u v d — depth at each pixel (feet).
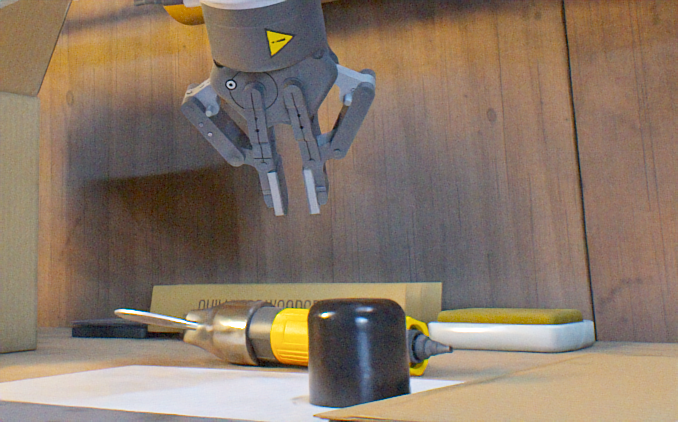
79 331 4.014
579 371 2.100
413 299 3.377
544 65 3.613
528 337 3.006
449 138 3.767
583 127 3.503
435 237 3.735
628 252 3.356
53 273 4.743
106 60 4.775
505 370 2.545
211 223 4.295
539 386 1.873
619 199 3.399
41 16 3.494
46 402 2.098
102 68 4.781
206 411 1.927
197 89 2.404
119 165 4.627
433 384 2.269
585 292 3.411
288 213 4.096
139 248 4.486
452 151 3.752
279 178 2.443
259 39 2.187
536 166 3.571
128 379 2.485
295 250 4.050
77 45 4.895
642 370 2.092
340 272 3.925
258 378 2.452
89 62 4.833
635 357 2.361
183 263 4.342
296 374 2.522
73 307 4.642
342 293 3.449
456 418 1.519
